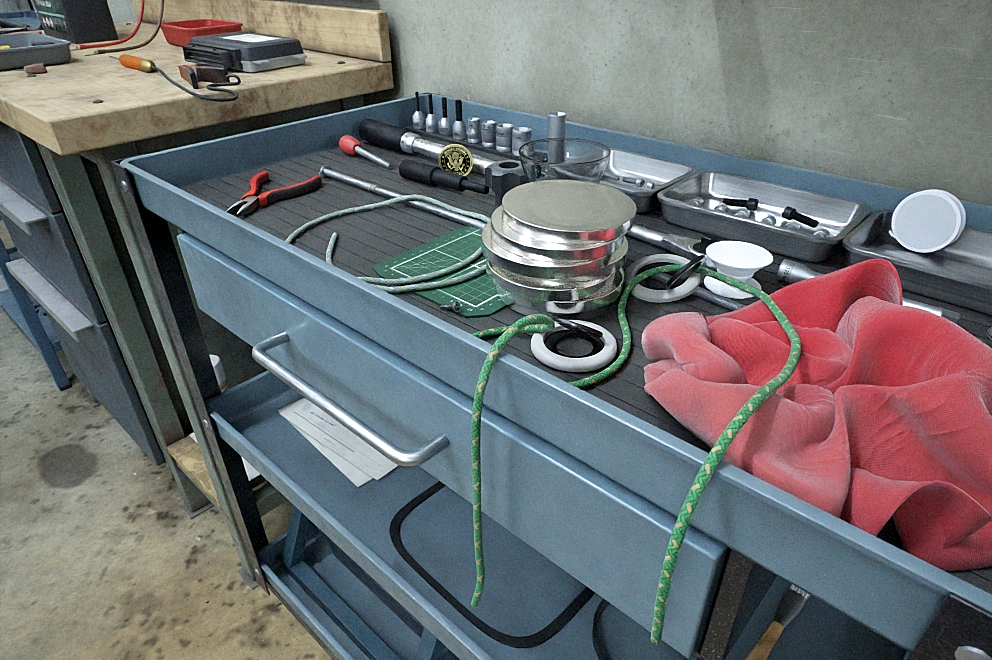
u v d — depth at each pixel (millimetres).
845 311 423
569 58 777
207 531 1310
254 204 653
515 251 438
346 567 1041
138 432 1288
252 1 1128
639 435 299
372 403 482
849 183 594
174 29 1097
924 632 236
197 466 1192
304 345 525
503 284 455
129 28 1365
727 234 573
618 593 364
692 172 660
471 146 836
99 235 1015
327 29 1016
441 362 399
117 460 1491
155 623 1135
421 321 388
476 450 368
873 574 248
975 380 291
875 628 258
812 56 597
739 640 603
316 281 471
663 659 588
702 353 340
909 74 552
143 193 658
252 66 892
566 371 406
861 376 331
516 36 817
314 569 1046
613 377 403
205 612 1152
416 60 959
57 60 971
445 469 445
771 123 646
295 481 785
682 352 351
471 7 847
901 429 316
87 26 1166
